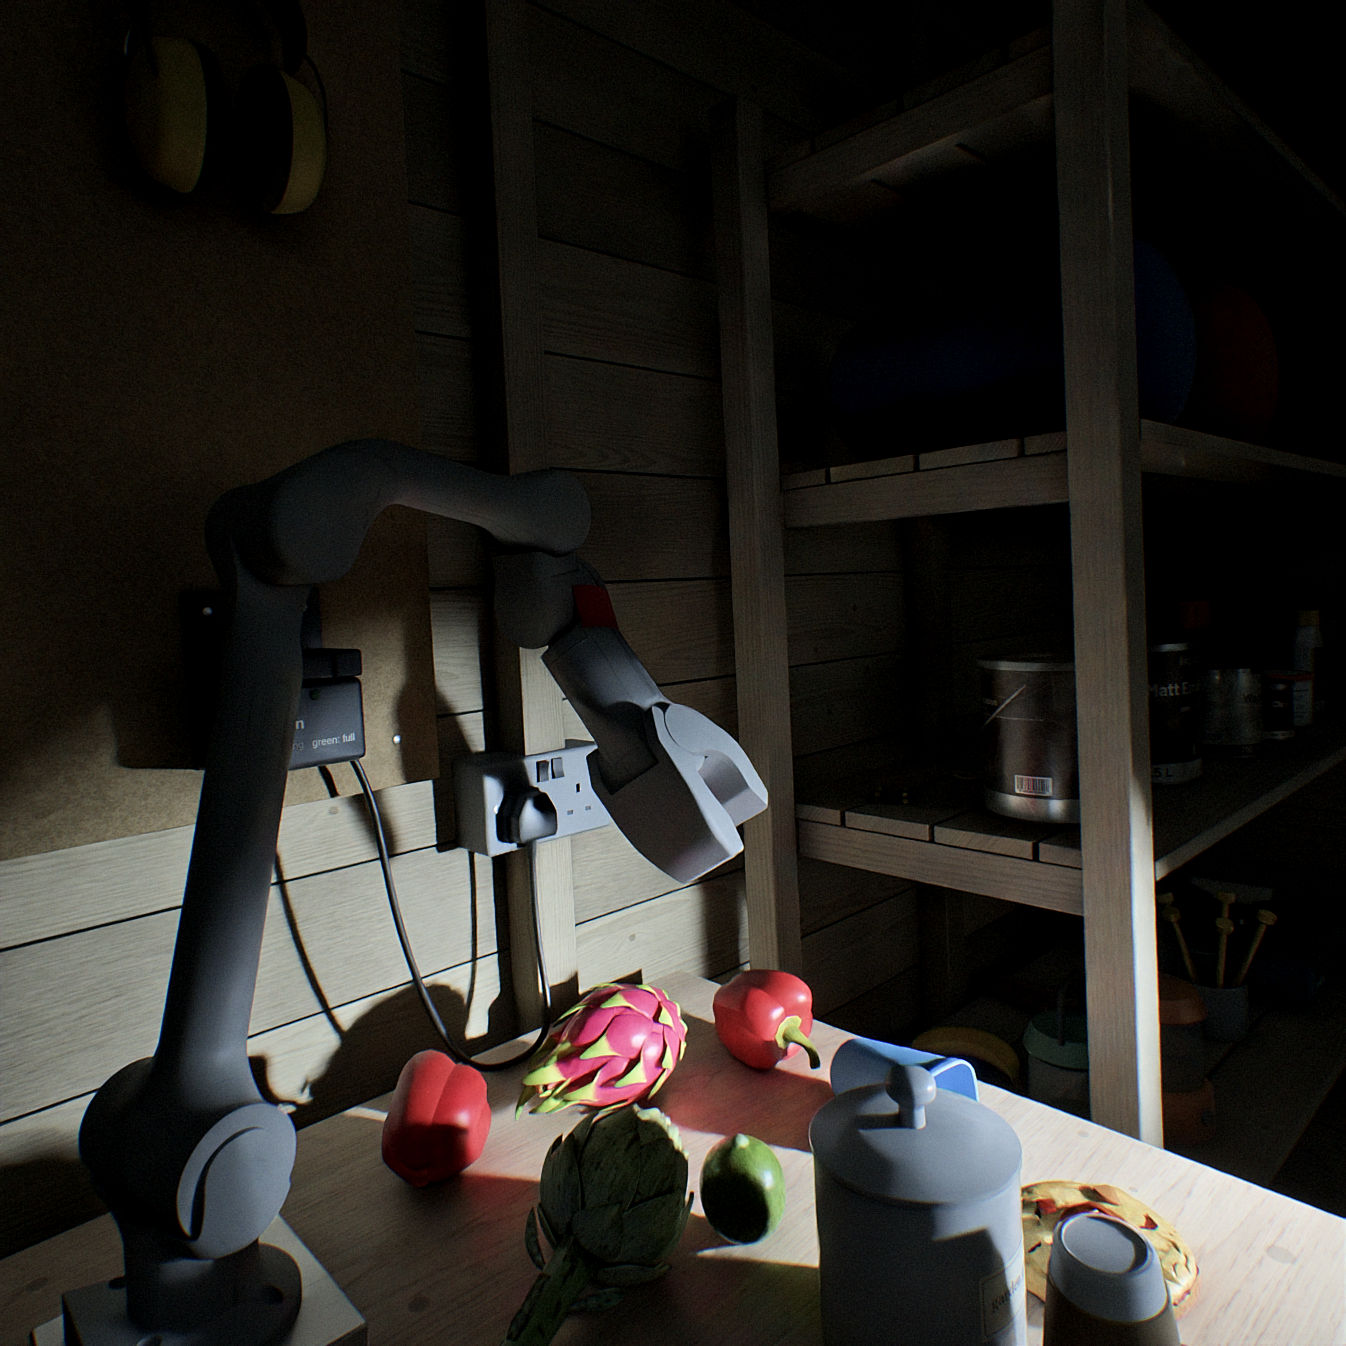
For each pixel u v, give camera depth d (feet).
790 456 4.074
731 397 3.482
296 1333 1.670
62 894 2.226
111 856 2.296
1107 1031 2.603
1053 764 3.033
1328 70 5.381
